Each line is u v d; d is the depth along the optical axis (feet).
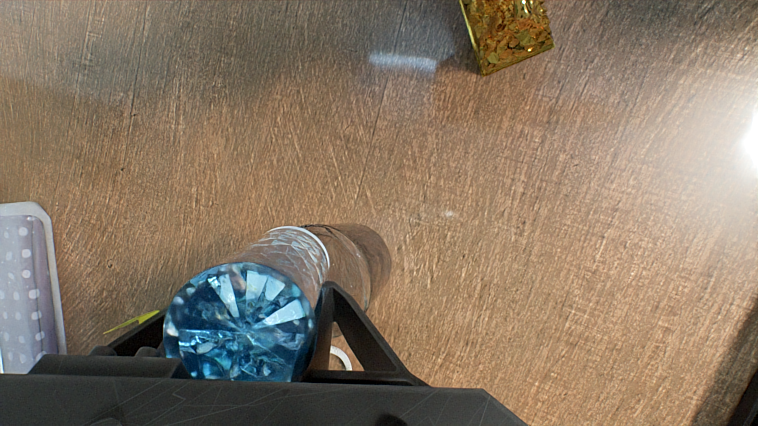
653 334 0.724
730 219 0.670
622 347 0.744
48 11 1.194
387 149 0.867
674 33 0.673
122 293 1.195
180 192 1.081
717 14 0.651
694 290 0.696
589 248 0.748
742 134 0.654
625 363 0.744
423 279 0.866
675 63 0.676
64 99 1.205
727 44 0.650
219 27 0.988
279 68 0.941
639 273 0.723
